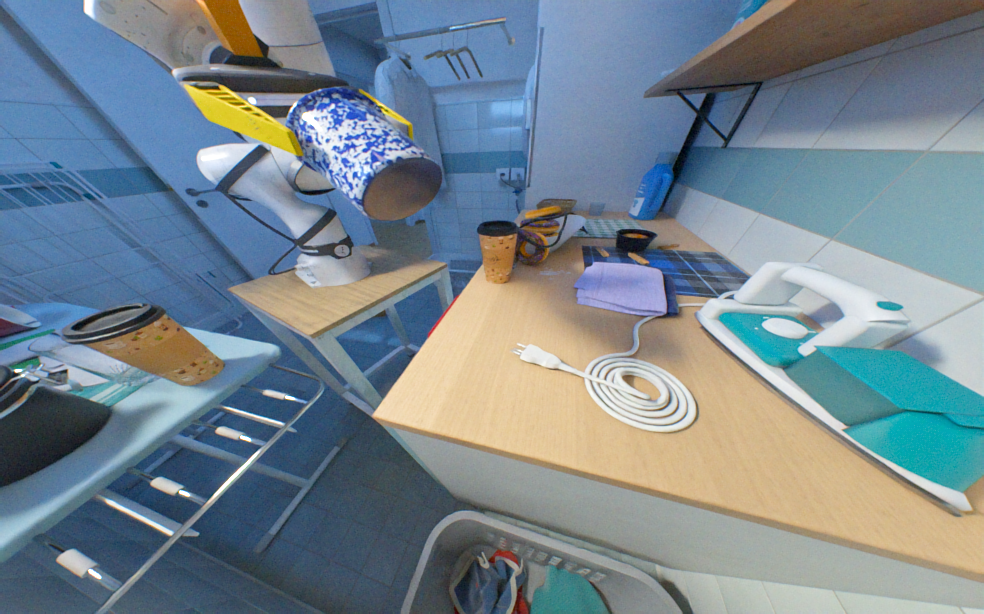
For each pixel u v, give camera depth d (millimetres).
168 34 211
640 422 271
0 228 1016
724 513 218
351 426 1087
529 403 296
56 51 966
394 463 953
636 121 888
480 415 285
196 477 935
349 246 637
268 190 486
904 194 330
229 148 444
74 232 1174
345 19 1367
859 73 410
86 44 1019
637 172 994
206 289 1548
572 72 841
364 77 2579
